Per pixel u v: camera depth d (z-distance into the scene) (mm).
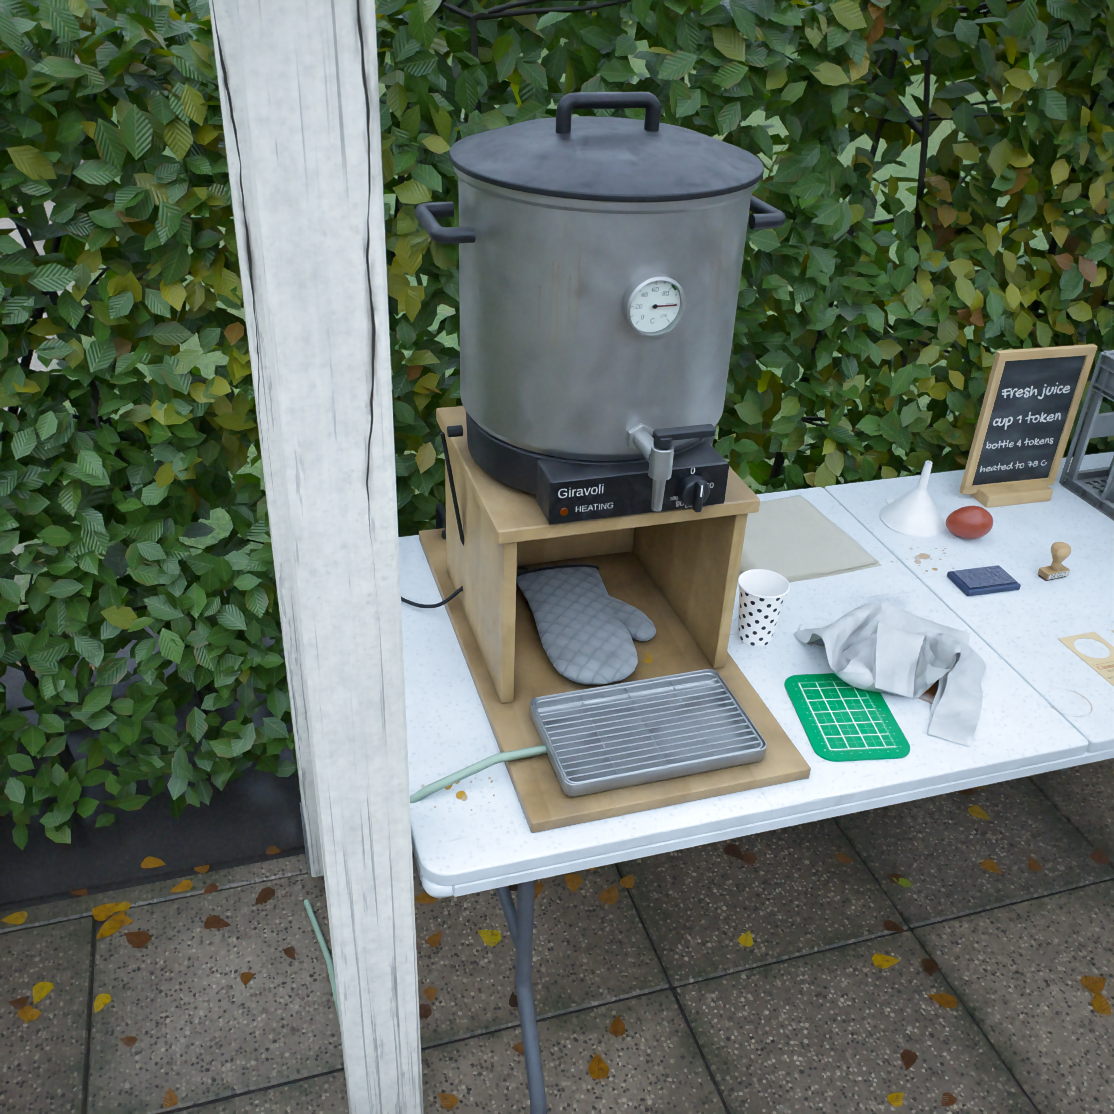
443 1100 1796
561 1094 1816
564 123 1262
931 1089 1850
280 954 2026
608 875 2216
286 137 810
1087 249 2185
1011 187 2003
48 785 2058
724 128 1762
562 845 1293
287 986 1969
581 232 1182
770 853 2284
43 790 2088
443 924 2098
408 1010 1378
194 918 2087
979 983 2033
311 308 881
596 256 1194
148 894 2130
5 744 2052
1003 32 2042
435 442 1984
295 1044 1874
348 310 891
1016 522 1999
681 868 2240
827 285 1971
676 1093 1826
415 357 1806
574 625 1590
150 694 2023
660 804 1347
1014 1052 1915
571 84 1764
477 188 1226
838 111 1791
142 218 1588
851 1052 1903
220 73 1361
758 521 1953
